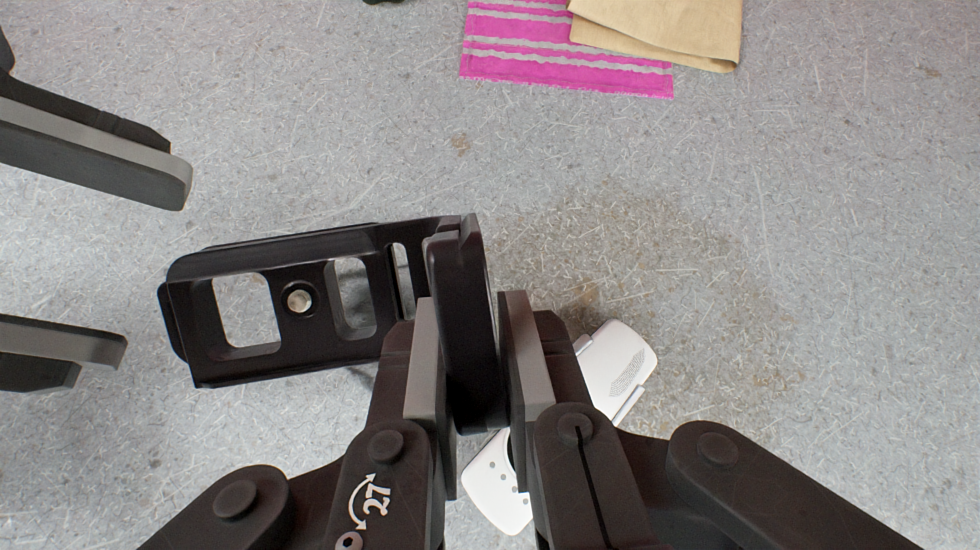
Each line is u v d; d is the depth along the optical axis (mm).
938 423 292
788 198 345
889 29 411
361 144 338
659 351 298
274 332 288
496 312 301
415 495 59
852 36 406
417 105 352
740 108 371
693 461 62
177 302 133
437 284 78
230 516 56
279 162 328
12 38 352
